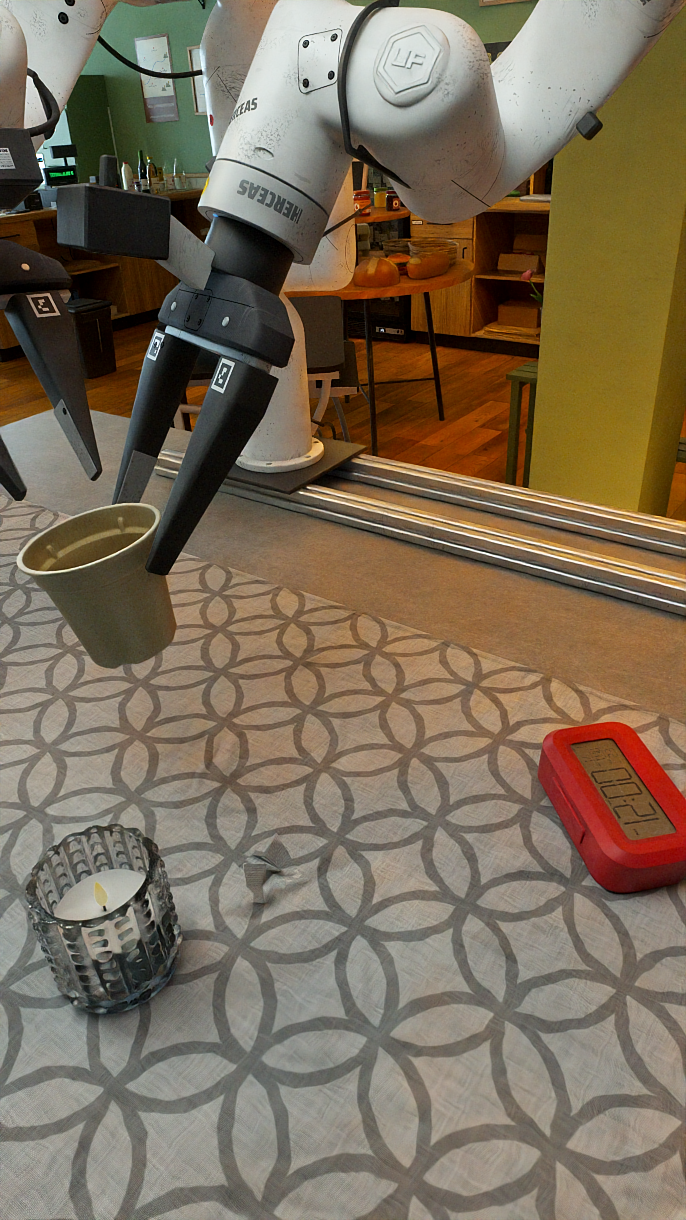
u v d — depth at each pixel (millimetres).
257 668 738
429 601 826
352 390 2465
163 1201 372
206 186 461
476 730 650
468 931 490
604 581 819
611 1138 386
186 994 463
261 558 924
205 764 630
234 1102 410
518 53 487
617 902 503
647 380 2128
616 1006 444
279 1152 388
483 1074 416
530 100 486
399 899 513
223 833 568
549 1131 391
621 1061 418
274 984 466
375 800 588
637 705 667
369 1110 403
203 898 521
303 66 427
